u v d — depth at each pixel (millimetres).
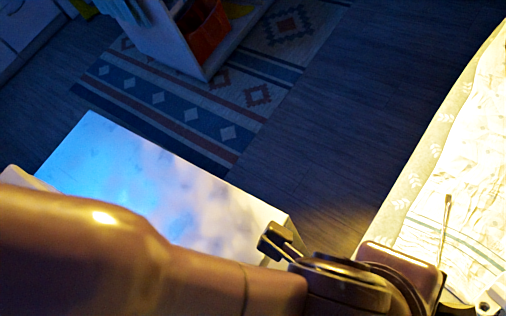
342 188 1519
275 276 144
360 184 1505
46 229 100
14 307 95
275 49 2001
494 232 474
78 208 108
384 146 1553
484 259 463
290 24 2059
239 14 2028
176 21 1958
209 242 565
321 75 1830
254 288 134
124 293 105
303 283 151
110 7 1653
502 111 546
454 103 576
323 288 148
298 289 147
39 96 2431
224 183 607
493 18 1696
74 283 99
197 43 1871
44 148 2172
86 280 100
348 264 159
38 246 98
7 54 2491
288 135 1719
